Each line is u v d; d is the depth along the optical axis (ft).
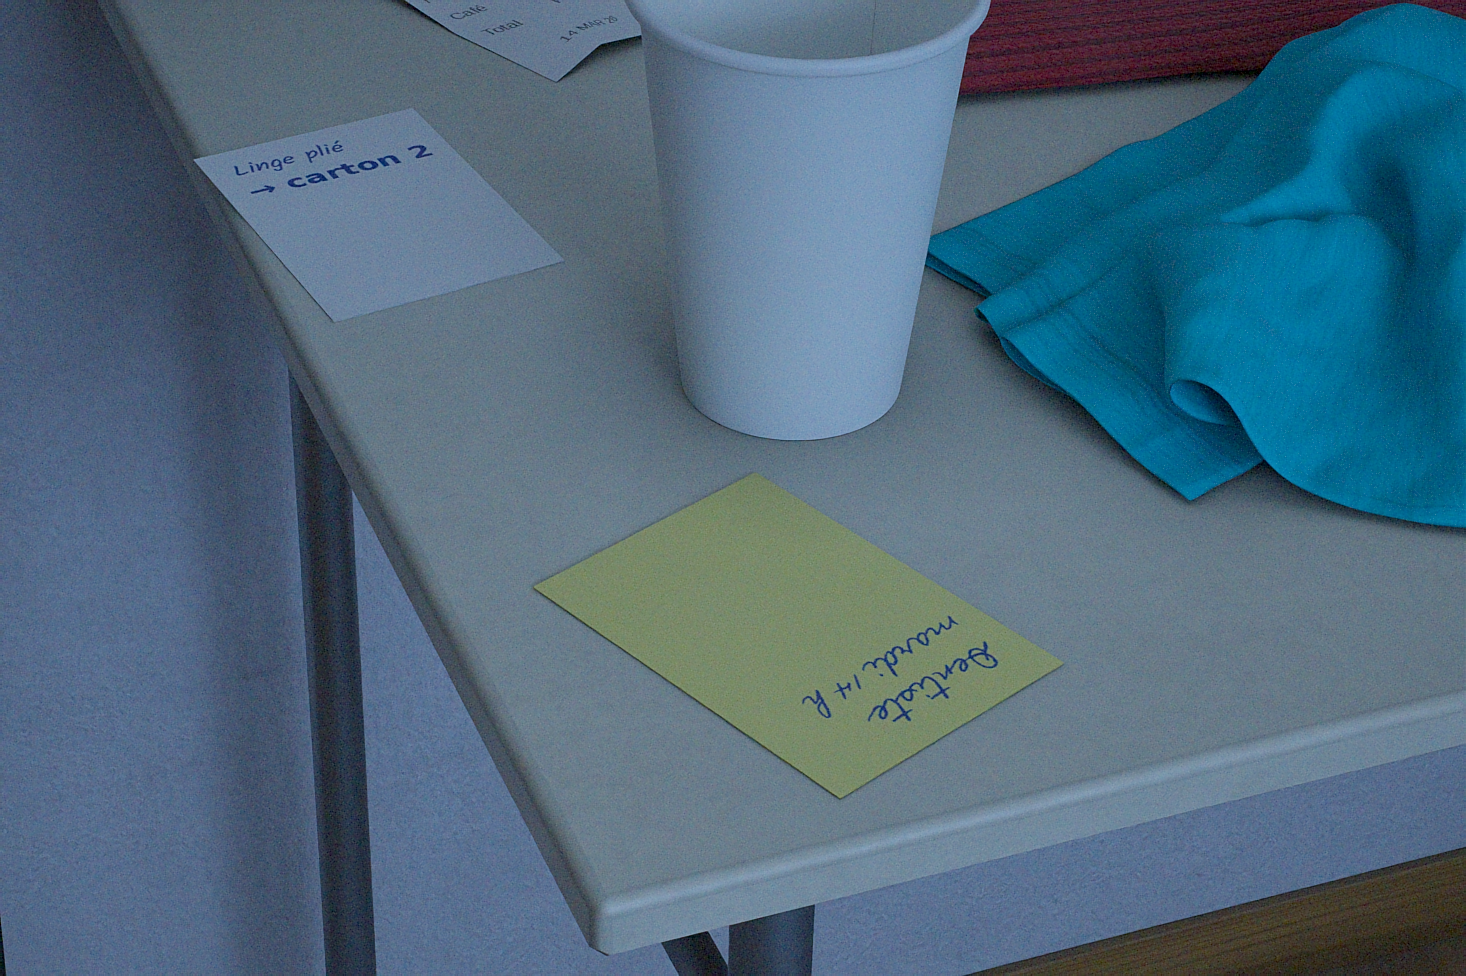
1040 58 3.320
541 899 5.091
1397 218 3.011
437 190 3.127
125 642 4.535
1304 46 3.316
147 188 4.163
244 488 4.467
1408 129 3.020
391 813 4.882
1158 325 2.884
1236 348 2.756
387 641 4.702
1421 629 2.595
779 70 2.536
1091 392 2.811
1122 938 5.624
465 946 5.086
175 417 4.365
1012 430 2.814
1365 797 5.673
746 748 2.456
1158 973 5.687
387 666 4.727
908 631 2.575
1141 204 3.029
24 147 4.070
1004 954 5.555
